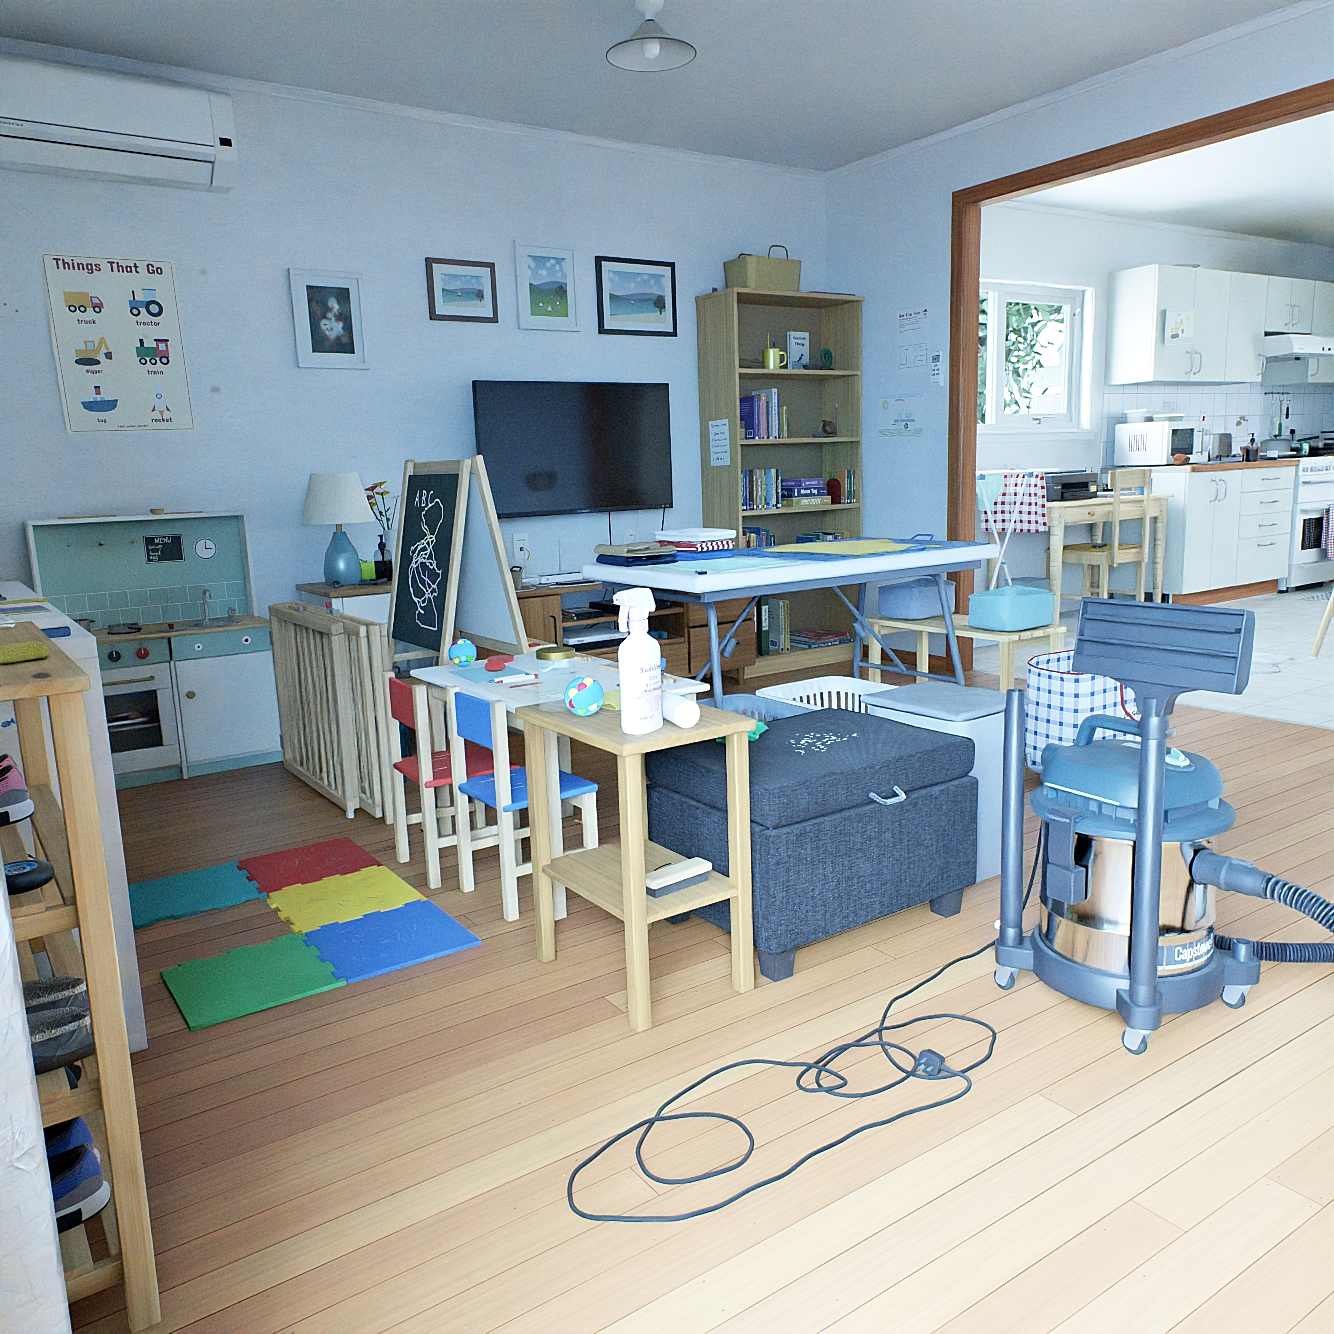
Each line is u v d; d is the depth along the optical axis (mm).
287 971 2306
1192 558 6792
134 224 3846
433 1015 2115
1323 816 3060
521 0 3377
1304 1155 1620
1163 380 6825
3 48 3577
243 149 4012
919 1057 1857
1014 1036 1965
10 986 816
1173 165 5676
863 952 2315
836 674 5303
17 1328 839
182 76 3864
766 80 4152
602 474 4874
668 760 2368
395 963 2323
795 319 5520
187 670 3820
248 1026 2103
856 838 2234
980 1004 2082
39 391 3750
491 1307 1379
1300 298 7584
